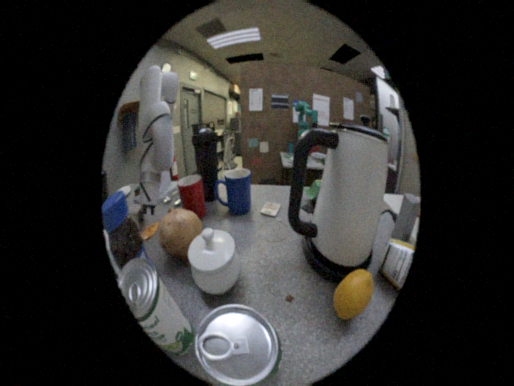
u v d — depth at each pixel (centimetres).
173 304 10.7
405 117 70.2
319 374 7.2
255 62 338.1
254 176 235.4
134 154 123.7
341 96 168.9
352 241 17.6
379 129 247.5
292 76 171.3
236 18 129.2
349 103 169.9
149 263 10.3
